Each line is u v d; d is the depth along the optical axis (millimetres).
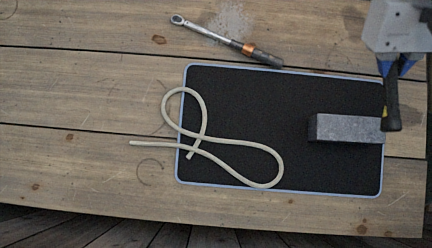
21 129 891
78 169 884
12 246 721
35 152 887
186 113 892
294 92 898
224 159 884
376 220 878
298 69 907
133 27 913
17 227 893
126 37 911
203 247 909
